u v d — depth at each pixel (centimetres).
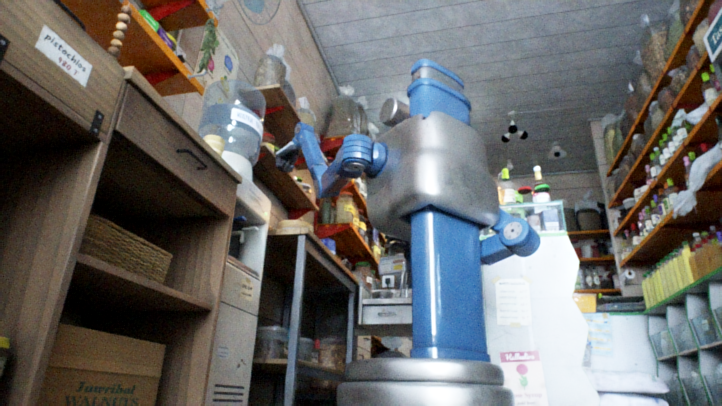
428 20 380.5
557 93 462.7
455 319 140.1
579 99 470.4
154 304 130.5
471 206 152.8
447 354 133.3
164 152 117.2
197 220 150.8
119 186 129.7
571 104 478.6
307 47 382.6
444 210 150.0
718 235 277.1
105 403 104.8
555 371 189.6
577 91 458.6
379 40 403.5
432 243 146.3
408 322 283.7
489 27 385.2
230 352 155.8
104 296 122.2
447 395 122.1
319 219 384.7
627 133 397.2
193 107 212.8
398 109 189.3
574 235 561.8
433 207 151.3
